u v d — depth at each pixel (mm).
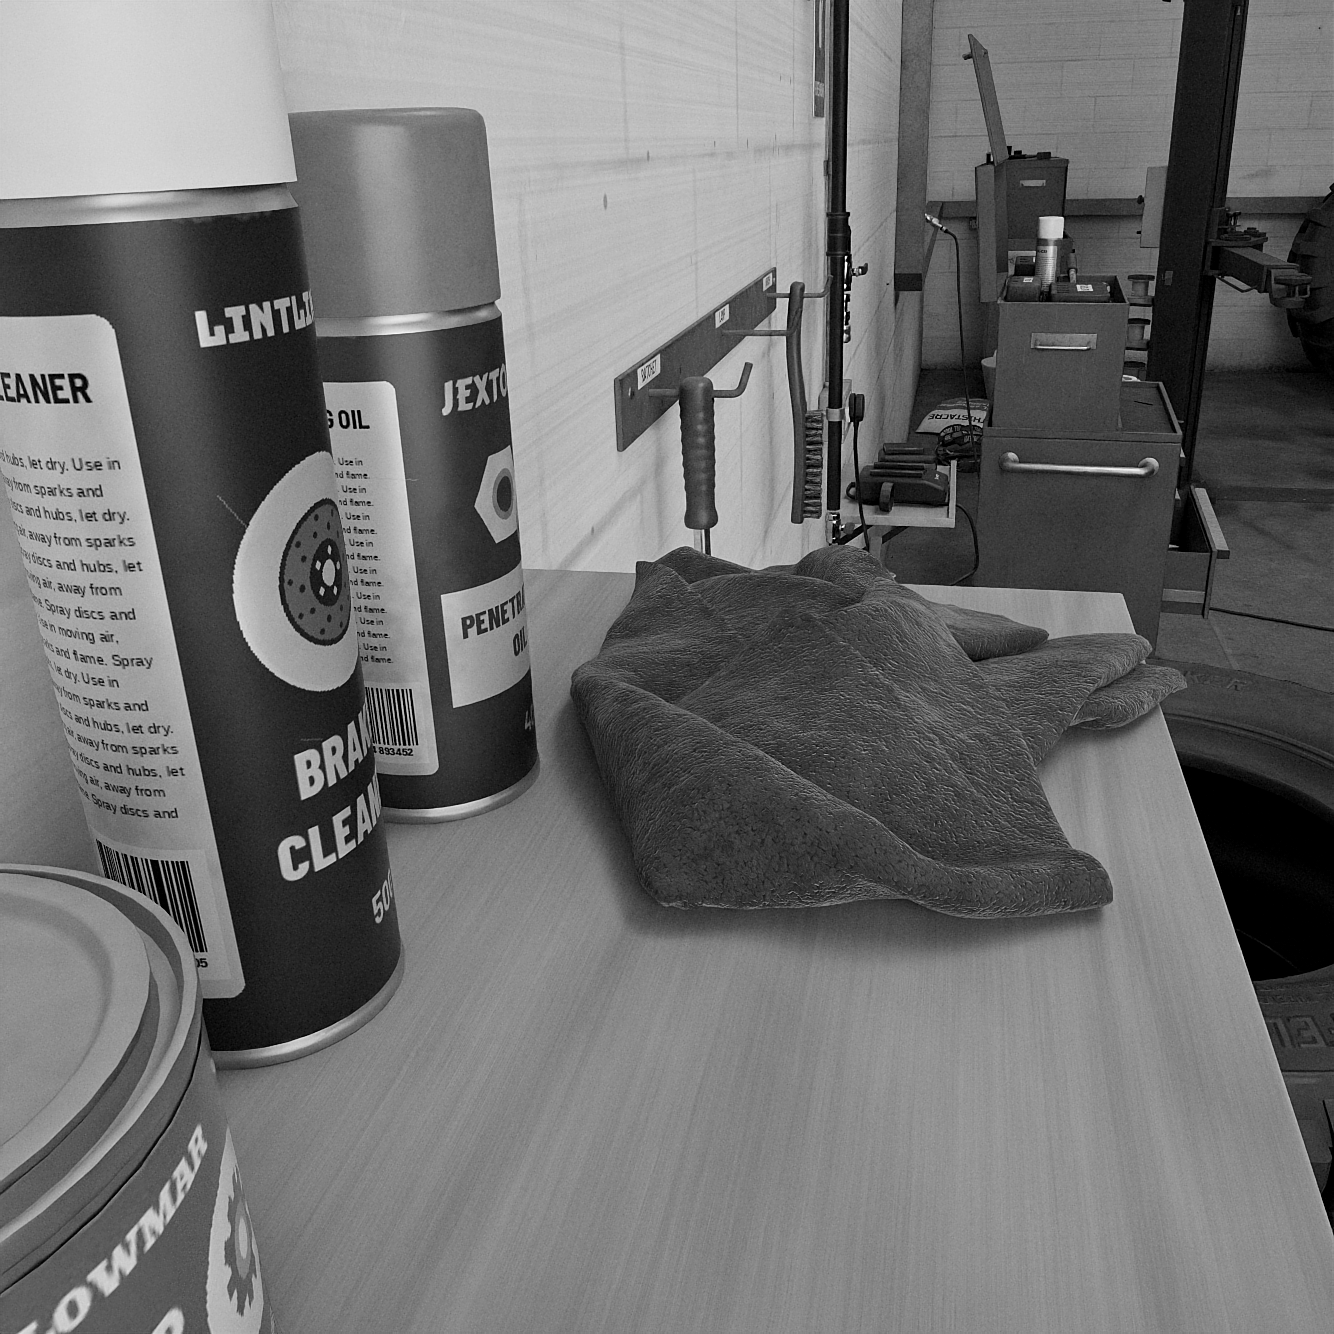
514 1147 254
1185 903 326
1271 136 7960
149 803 252
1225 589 4557
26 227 209
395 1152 254
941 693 395
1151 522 3033
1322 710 1197
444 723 367
